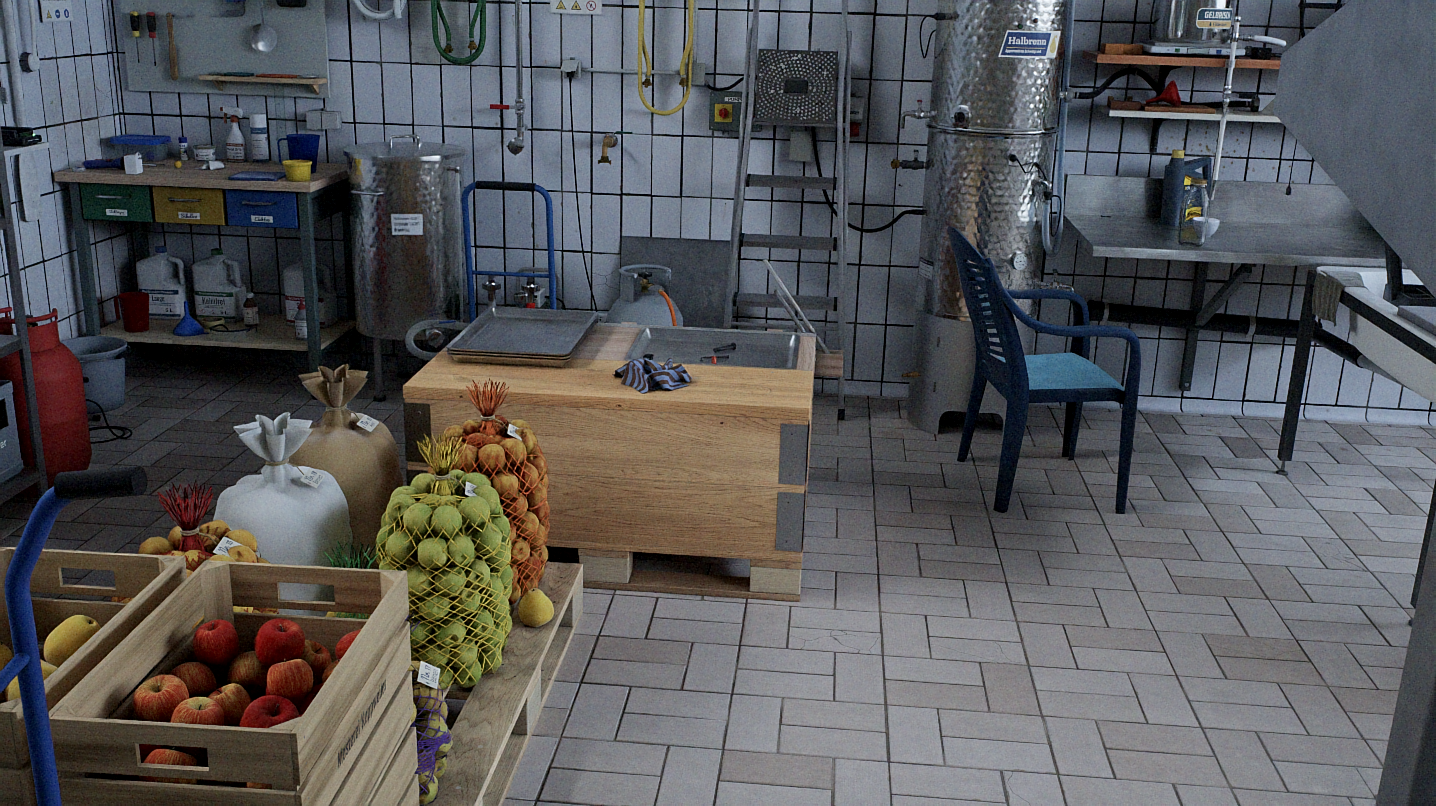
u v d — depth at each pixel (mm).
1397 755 786
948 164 4908
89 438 4438
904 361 5649
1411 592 3939
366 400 5398
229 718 1981
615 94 5426
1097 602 3815
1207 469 4902
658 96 5413
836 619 3666
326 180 5235
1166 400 5596
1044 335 5561
